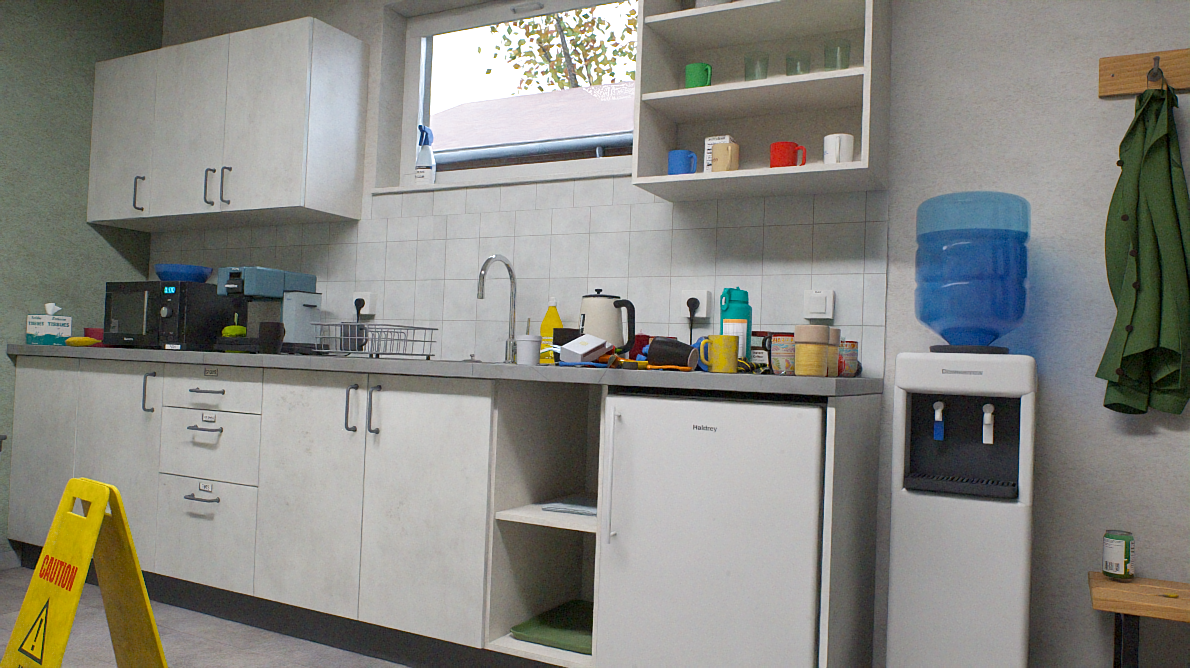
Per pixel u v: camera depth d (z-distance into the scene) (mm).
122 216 3657
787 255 2625
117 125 3700
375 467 2612
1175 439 2151
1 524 3498
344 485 2667
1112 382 2157
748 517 2046
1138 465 2186
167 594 3125
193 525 2985
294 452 2772
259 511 2836
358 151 3419
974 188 2394
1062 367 2275
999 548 2006
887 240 2493
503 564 2479
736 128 2716
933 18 2462
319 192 3243
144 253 4029
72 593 1845
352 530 2645
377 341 3372
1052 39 2316
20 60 3523
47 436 3410
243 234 3753
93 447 3267
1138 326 2091
